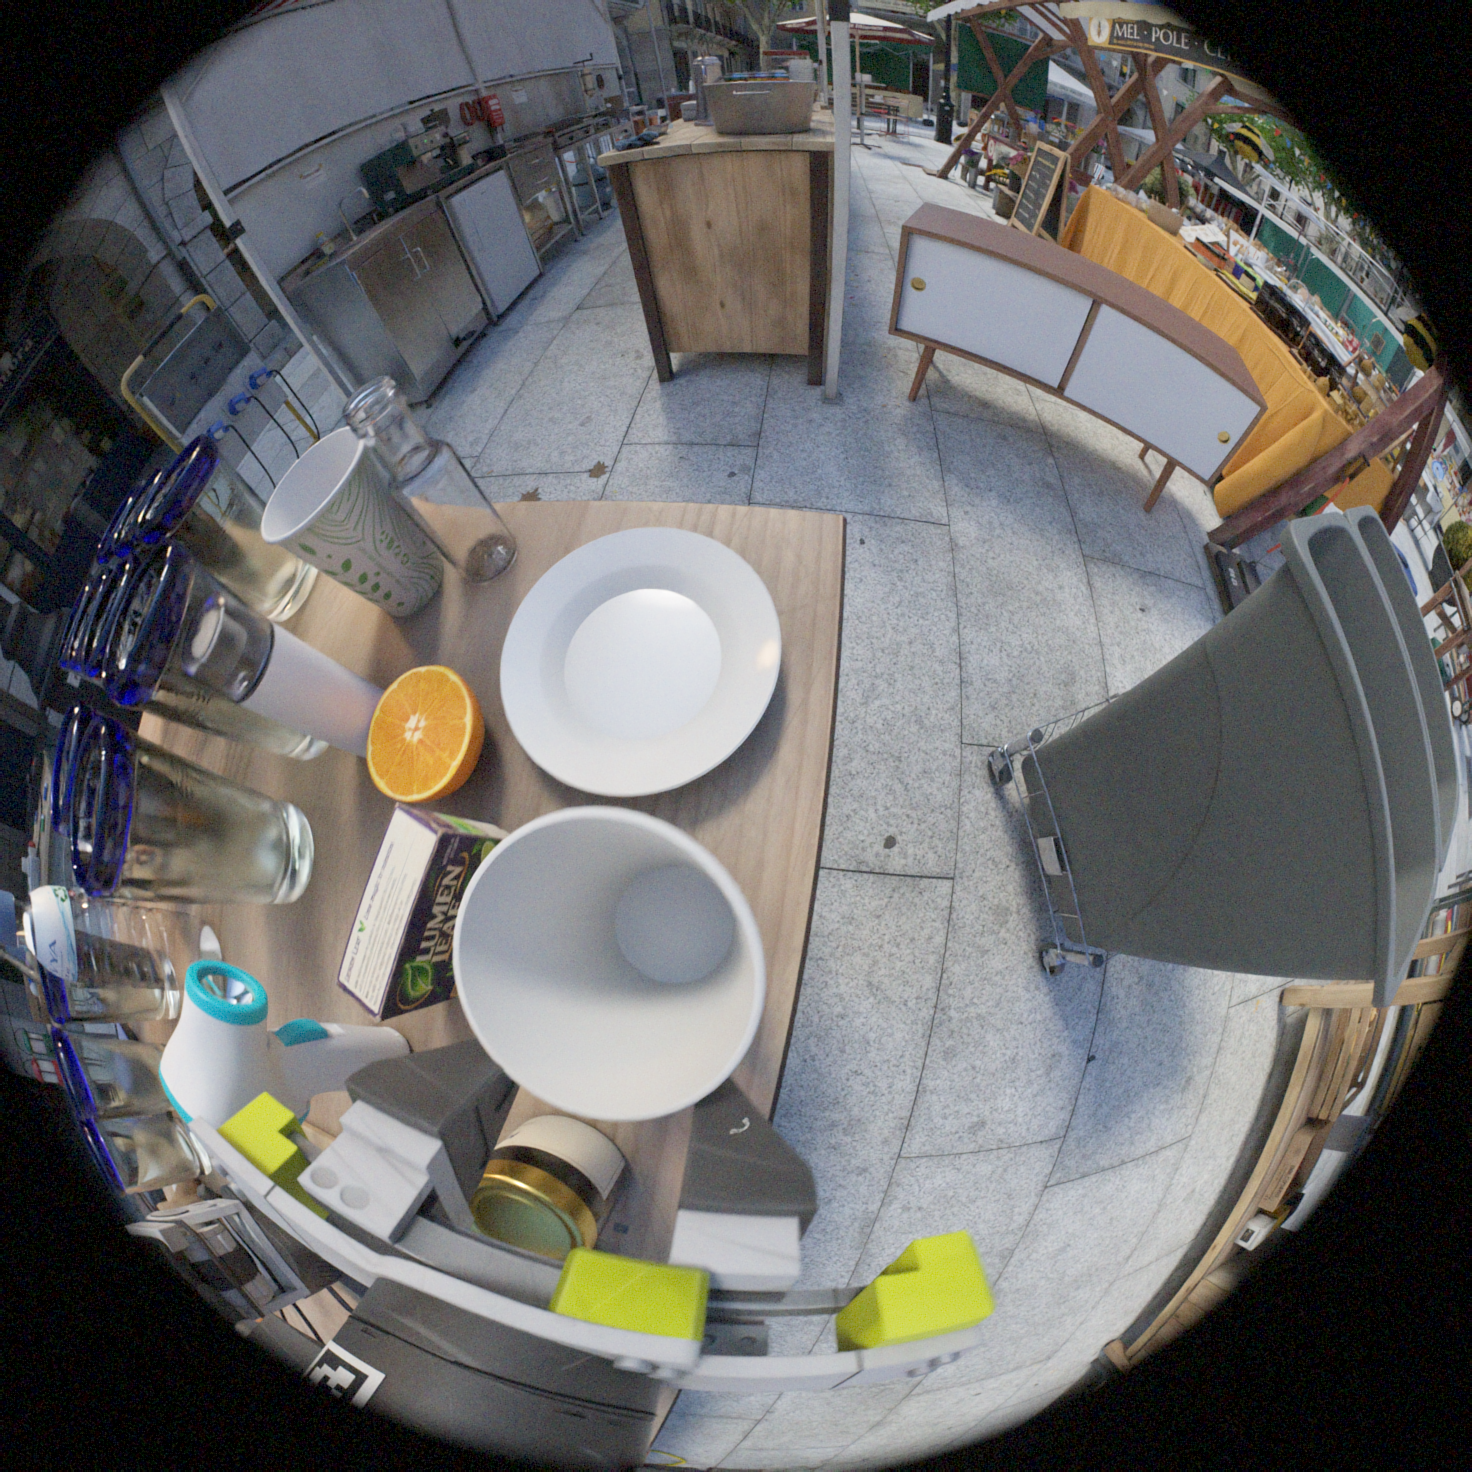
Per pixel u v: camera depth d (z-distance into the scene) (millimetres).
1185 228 960
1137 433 1007
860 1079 782
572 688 242
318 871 222
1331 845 172
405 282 1354
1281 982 556
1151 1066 623
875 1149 703
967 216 954
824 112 1173
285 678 165
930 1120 714
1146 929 485
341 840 228
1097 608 1111
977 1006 807
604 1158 142
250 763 256
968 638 1126
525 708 225
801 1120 759
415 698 221
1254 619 284
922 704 1079
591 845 140
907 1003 837
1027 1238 476
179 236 968
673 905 197
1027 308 939
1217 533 1108
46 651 403
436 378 1769
